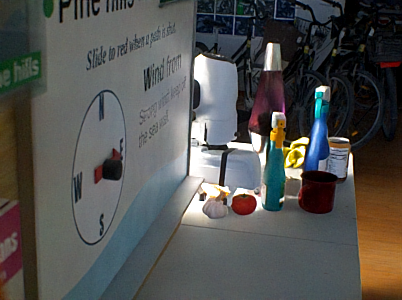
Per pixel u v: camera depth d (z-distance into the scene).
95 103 0.750
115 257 0.888
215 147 1.722
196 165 1.387
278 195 1.457
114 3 0.778
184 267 1.189
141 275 0.903
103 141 0.791
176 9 1.090
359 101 6.947
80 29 0.681
